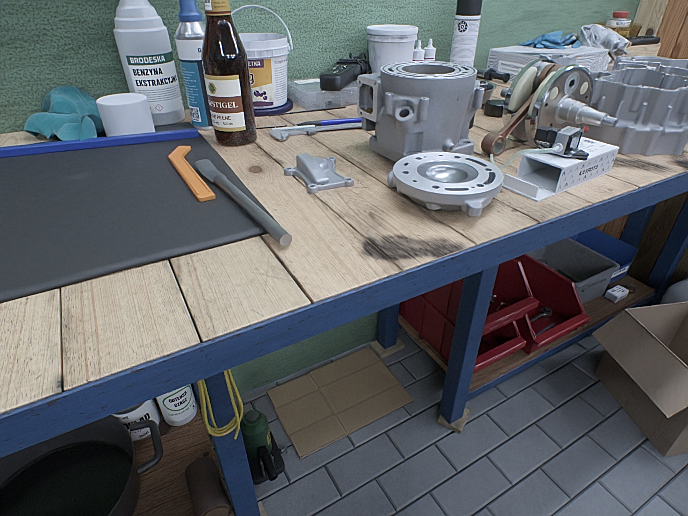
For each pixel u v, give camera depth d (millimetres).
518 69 1032
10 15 673
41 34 702
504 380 1289
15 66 705
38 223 466
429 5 1018
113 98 688
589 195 531
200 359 327
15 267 398
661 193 582
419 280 413
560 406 1320
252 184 560
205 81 638
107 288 378
